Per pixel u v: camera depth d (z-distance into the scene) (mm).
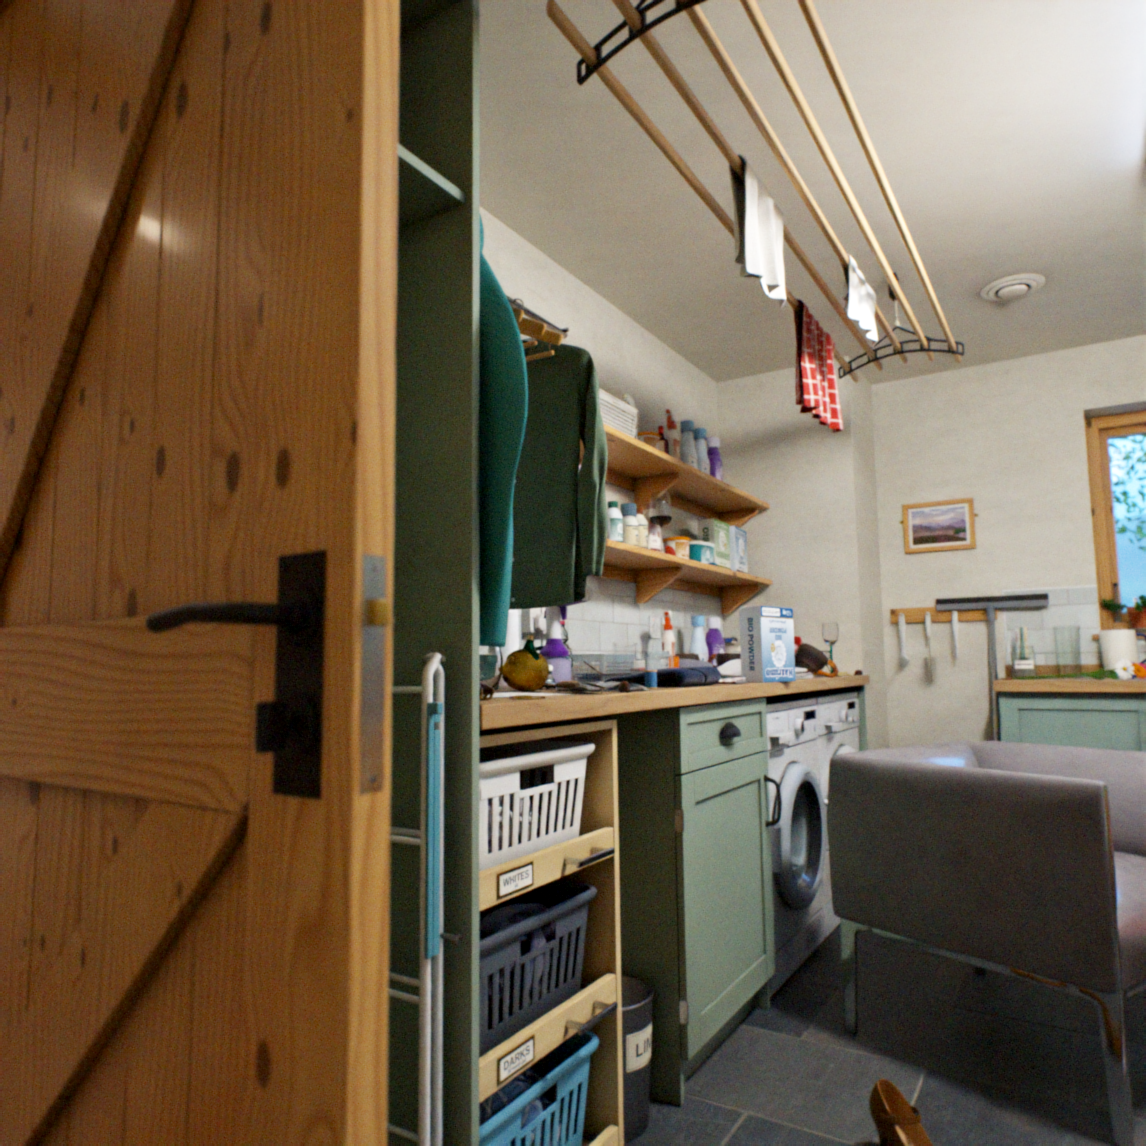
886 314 3174
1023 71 1870
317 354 654
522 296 2552
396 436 1349
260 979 634
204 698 707
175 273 829
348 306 637
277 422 678
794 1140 1665
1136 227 2554
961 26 1735
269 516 674
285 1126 605
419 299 1346
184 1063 717
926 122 2044
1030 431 3602
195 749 709
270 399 686
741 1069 1958
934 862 1956
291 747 626
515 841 1409
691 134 2079
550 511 1869
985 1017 2228
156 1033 744
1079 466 3492
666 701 1770
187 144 836
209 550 756
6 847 943
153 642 761
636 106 1549
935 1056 2011
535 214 2440
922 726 3742
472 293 1285
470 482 1255
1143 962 1709
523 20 1705
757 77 1879
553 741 1677
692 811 1895
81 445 916
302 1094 597
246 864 689
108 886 777
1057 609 3493
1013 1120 1728
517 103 1957
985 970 2520
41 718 875
